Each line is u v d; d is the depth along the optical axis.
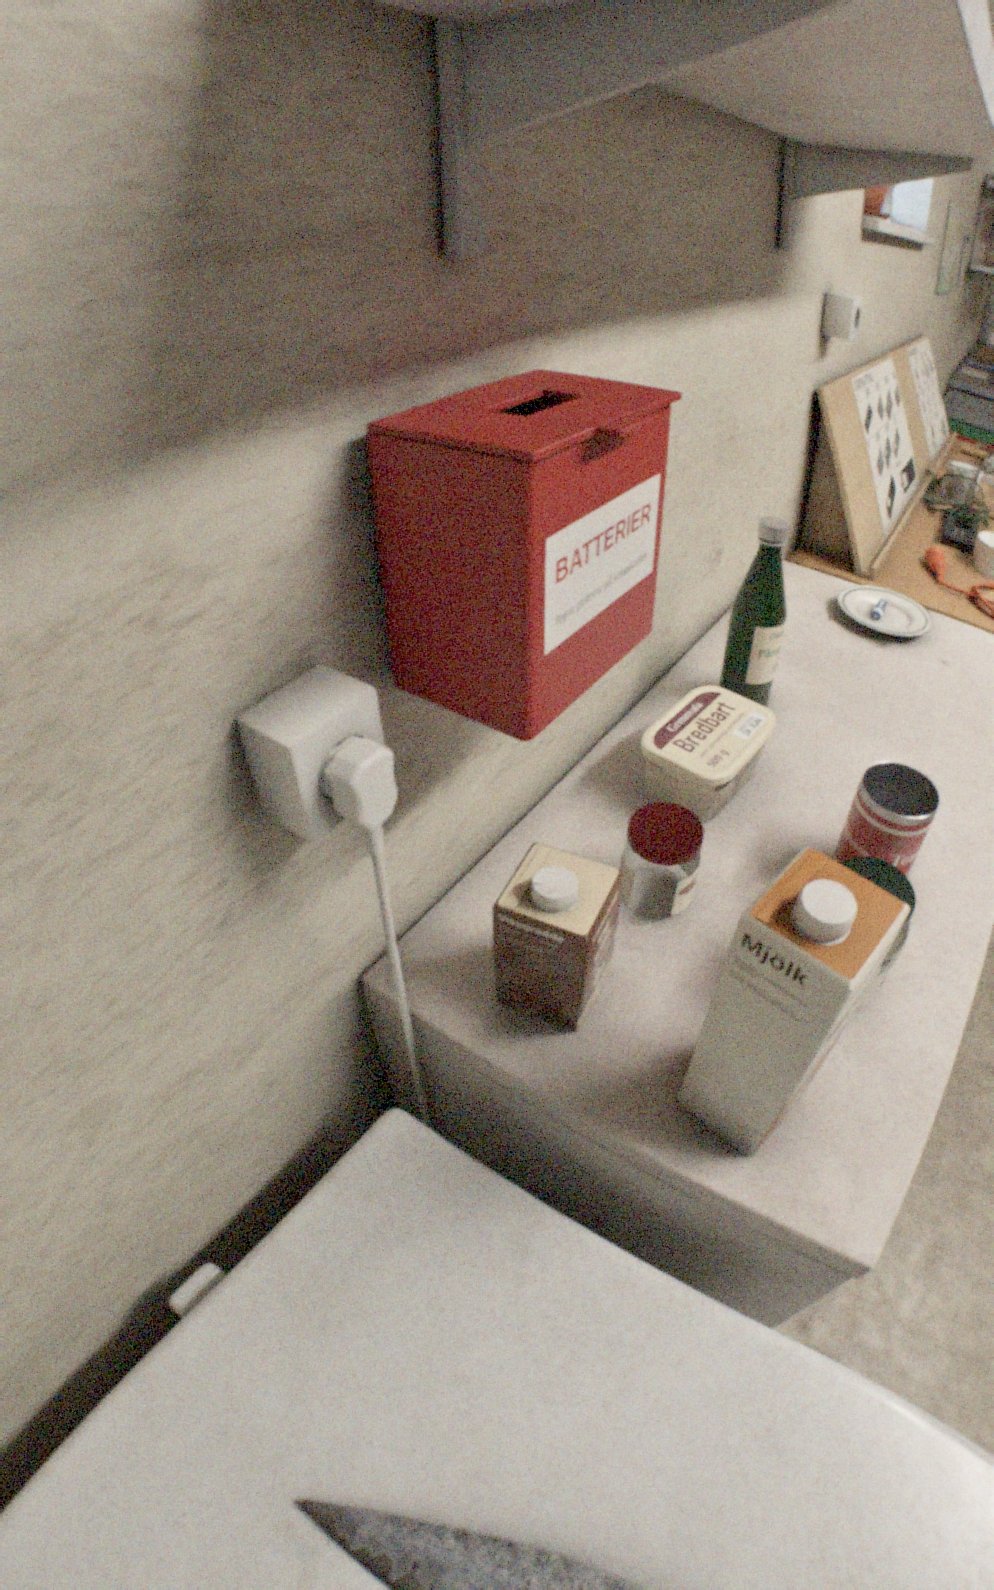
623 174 0.489
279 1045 0.564
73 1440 0.369
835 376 1.164
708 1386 0.401
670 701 0.897
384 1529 0.337
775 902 0.387
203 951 0.458
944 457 1.772
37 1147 0.384
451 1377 0.415
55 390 0.257
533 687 0.436
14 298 0.225
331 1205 0.513
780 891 0.392
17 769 0.311
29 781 0.318
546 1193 0.662
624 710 0.886
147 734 0.368
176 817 0.404
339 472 0.406
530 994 0.565
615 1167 0.537
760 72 0.371
